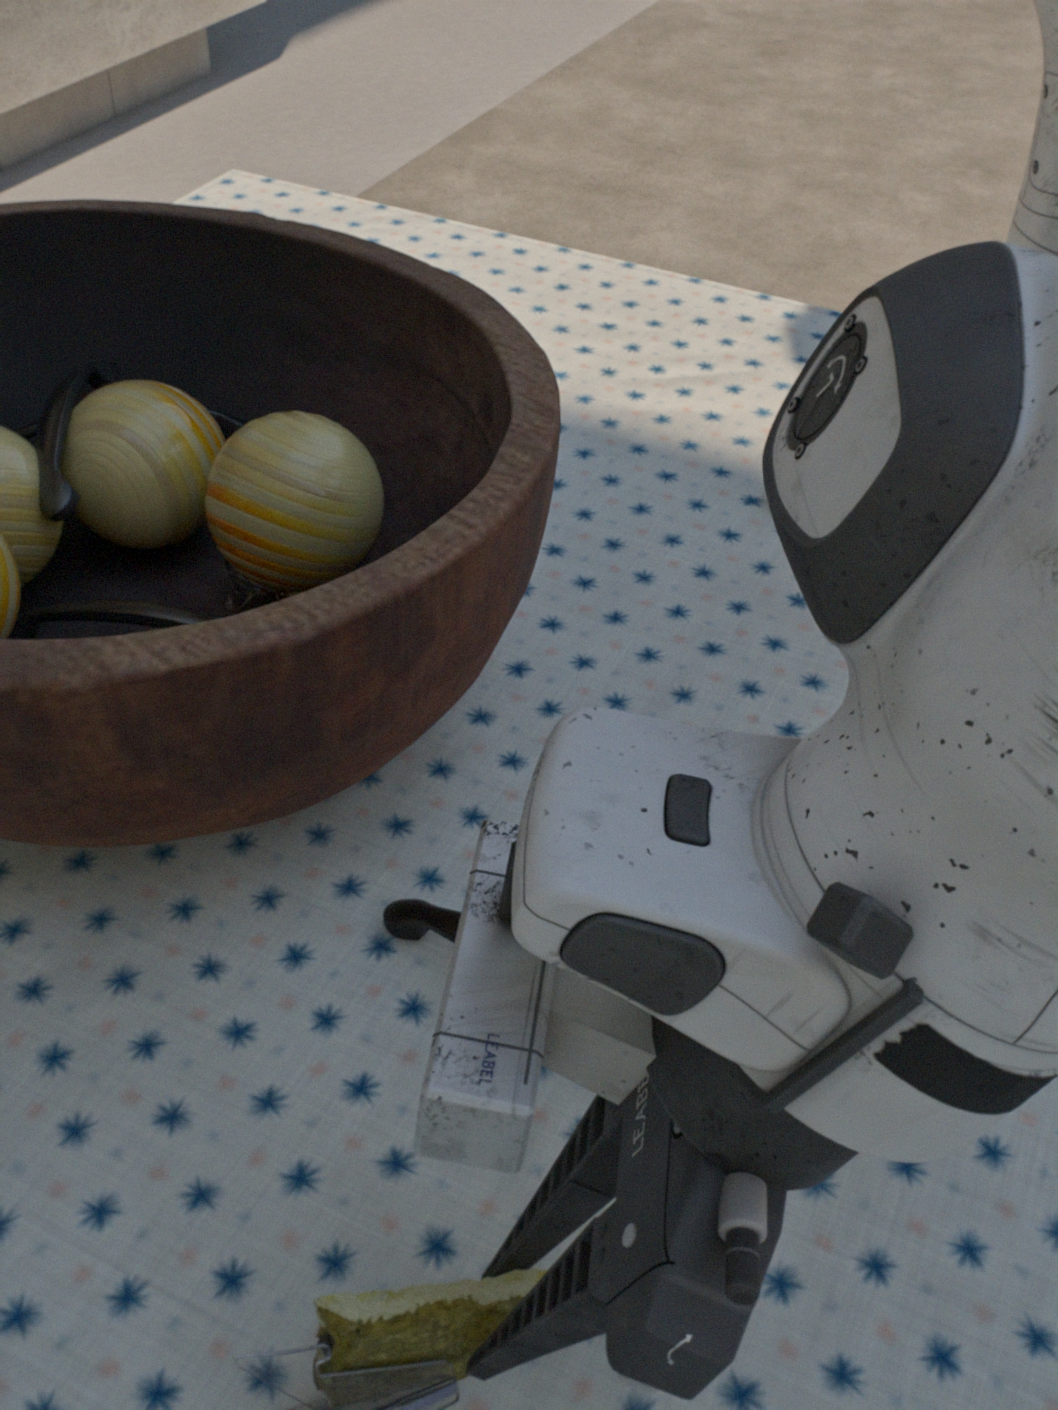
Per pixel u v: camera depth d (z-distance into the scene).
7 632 0.591
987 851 0.252
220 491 0.635
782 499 0.319
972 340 0.284
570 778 0.302
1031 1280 0.481
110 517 0.676
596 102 3.476
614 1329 0.326
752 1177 0.323
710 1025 0.289
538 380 0.617
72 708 0.467
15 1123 0.512
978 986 0.262
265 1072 0.532
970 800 0.250
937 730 0.254
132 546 0.698
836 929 0.254
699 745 0.319
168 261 0.746
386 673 0.520
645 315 1.023
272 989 0.561
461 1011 0.317
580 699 0.700
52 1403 0.439
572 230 2.884
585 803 0.296
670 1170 0.335
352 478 0.638
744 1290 0.304
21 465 0.643
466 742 0.674
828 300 2.679
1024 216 0.772
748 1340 0.462
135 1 3.541
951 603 0.260
